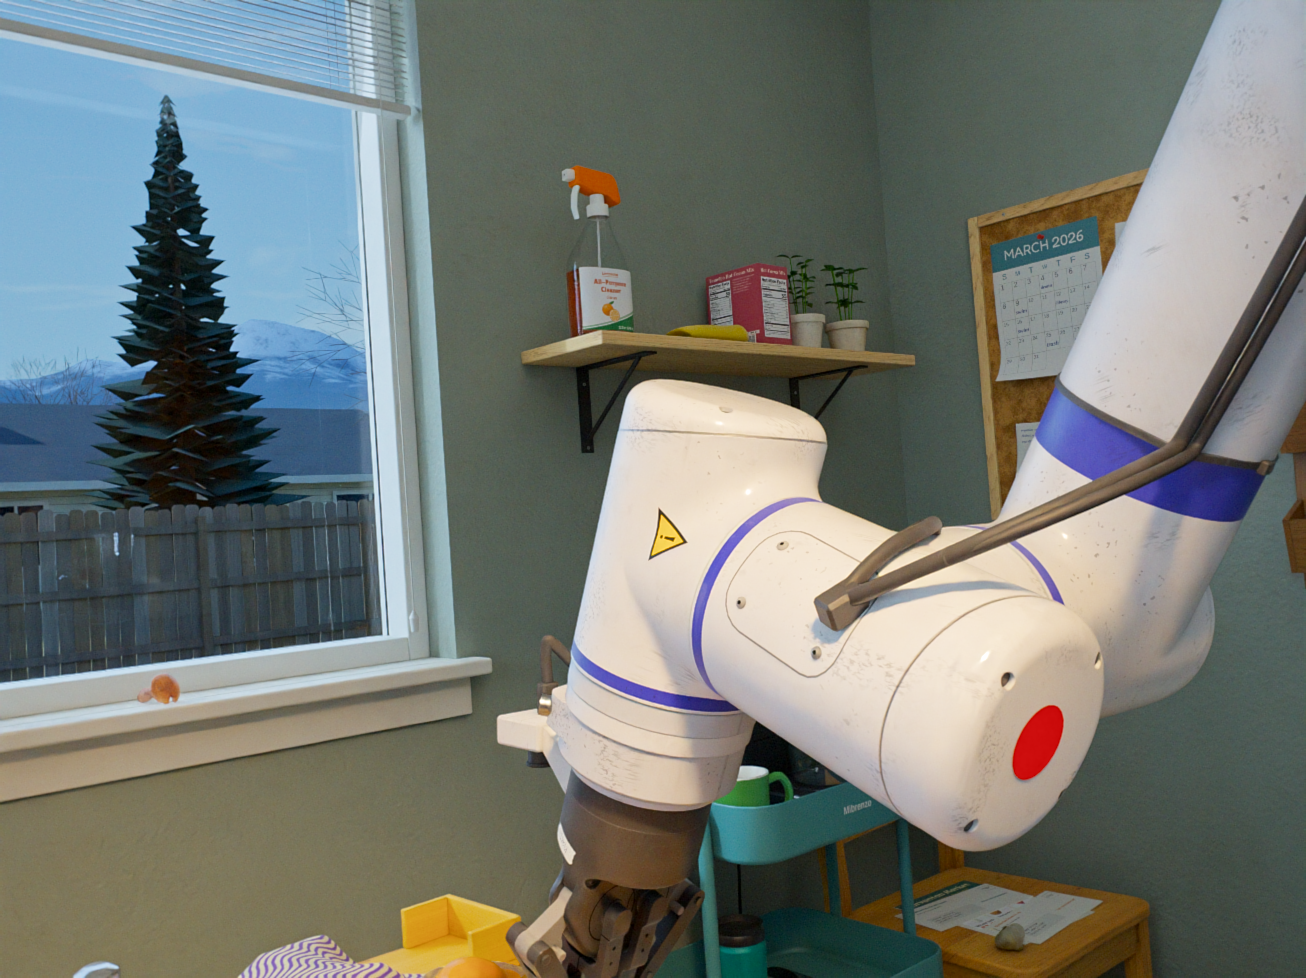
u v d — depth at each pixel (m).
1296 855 1.889
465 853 1.672
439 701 1.649
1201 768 1.999
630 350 1.736
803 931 1.970
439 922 1.159
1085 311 2.121
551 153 1.874
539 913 1.750
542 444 1.819
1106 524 0.504
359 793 1.570
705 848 1.542
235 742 1.451
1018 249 2.219
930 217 2.378
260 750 1.471
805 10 2.339
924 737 0.401
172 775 1.409
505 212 1.804
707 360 1.900
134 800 1.378
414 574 1.732
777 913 1.969
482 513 1.735
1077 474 0.510
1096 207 2.102
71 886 1.326
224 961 1.434
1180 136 0.475
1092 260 2.109
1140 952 1.978
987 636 0.404
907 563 0.449
